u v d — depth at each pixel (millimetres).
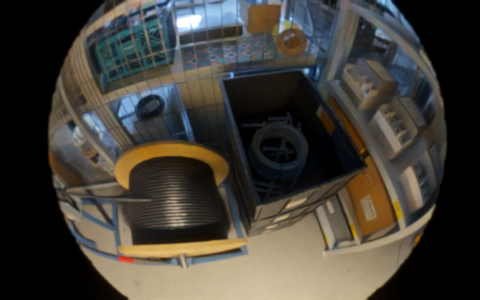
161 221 549
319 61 802
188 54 756
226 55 743
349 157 464
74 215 440
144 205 583
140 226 542
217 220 684
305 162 627
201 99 1070
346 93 675
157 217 555
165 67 702
